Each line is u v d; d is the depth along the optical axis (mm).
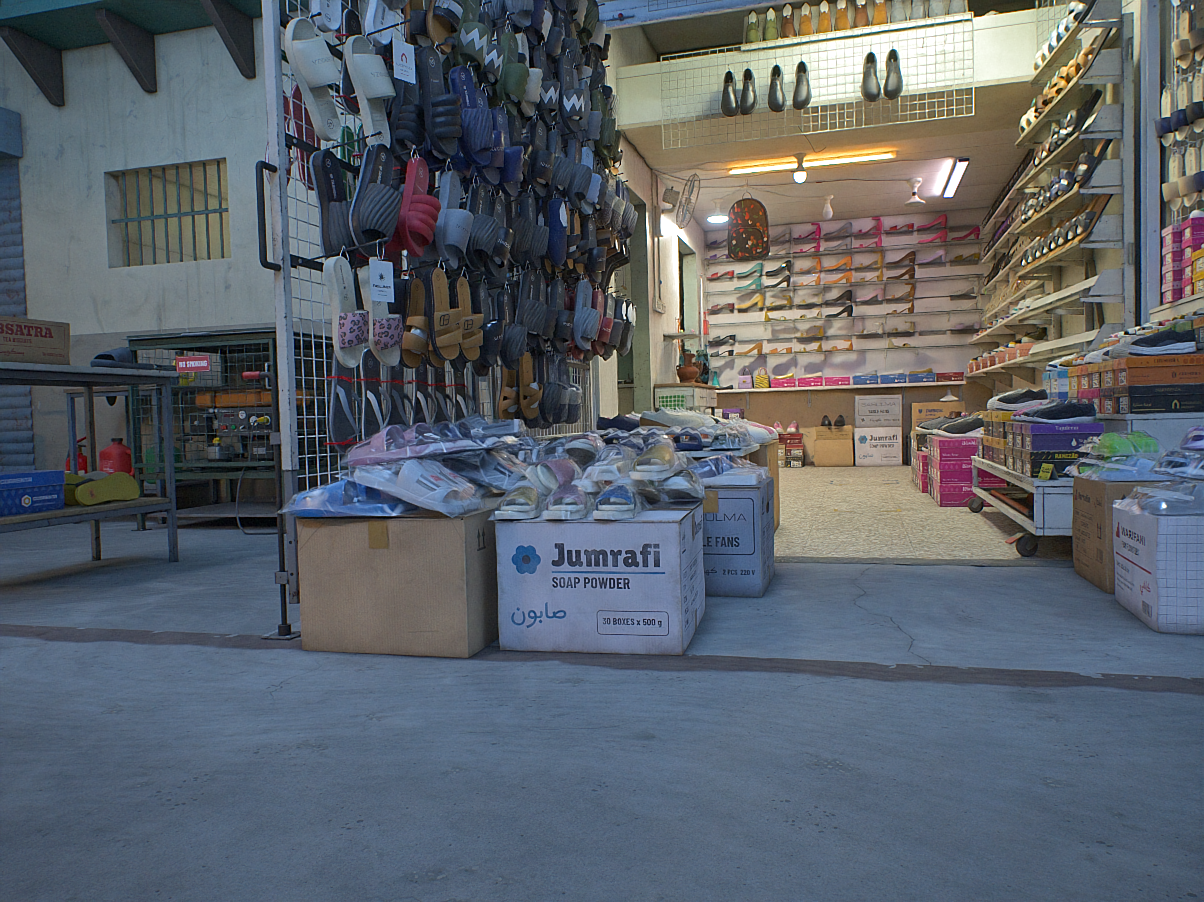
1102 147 4296
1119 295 4431
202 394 4948
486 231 2765
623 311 4375
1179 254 3721
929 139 6171
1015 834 1124
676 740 1478
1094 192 4286
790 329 8851
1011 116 5717
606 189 4086
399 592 2061
